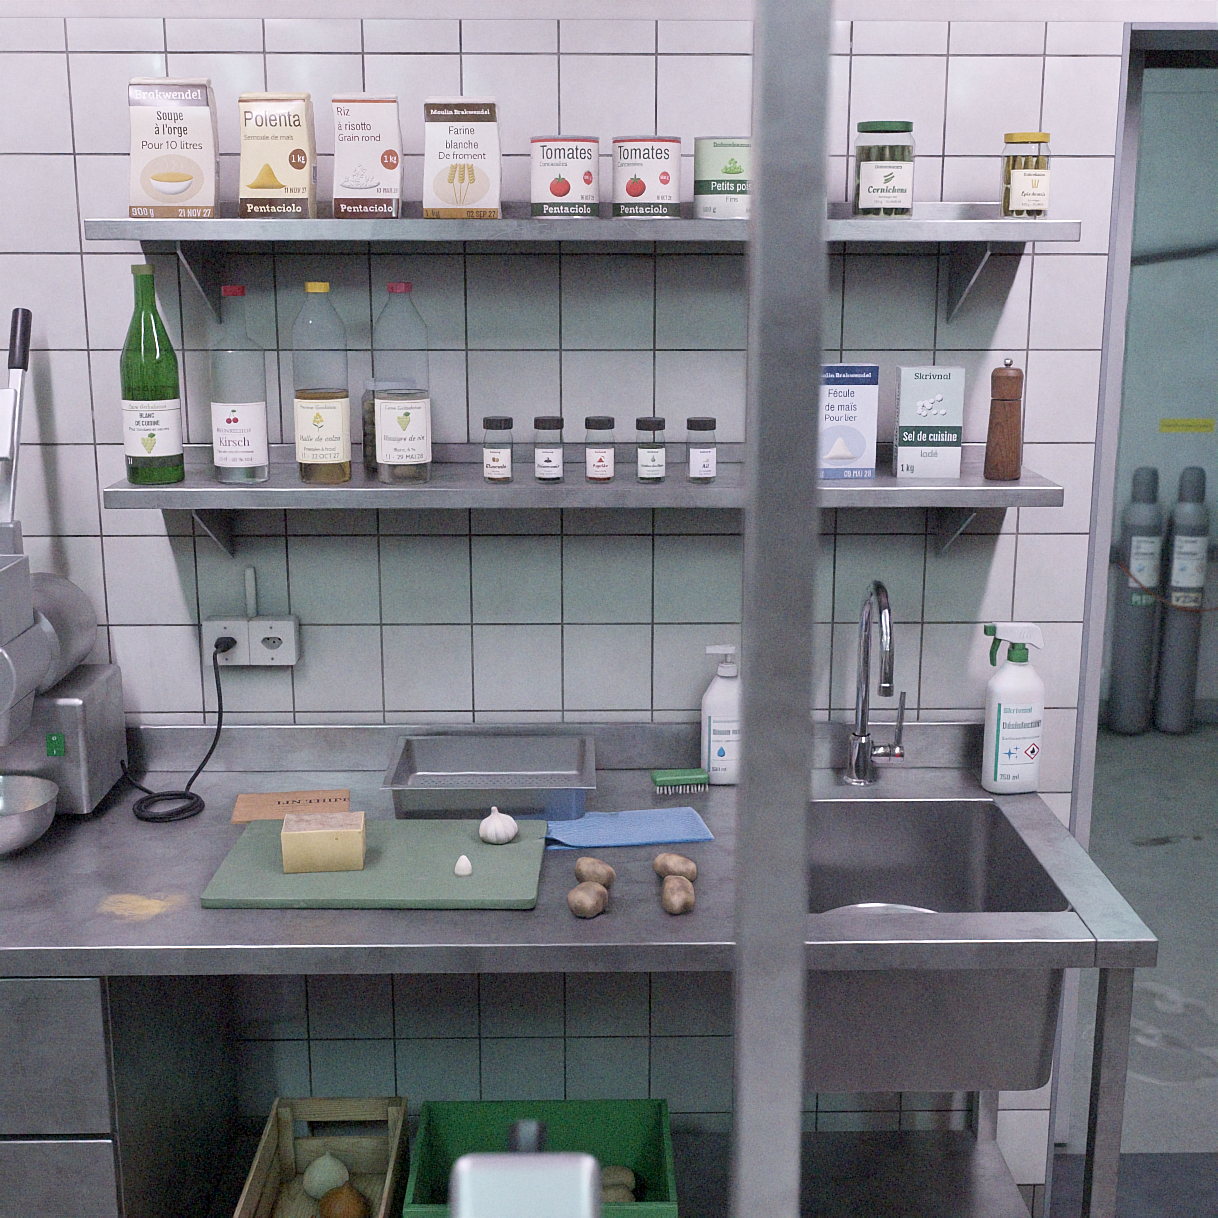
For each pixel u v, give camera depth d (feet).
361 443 8.492
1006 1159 9.503
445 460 8.481
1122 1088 7.027
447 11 8.027
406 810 7.995
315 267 8.279
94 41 8.014
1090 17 8.094
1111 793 17.275
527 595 8.686
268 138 7.579
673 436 8.510
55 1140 6.860
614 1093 9.357
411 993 9.191
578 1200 3.121
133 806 8.165
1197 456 19.095
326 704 8.800
